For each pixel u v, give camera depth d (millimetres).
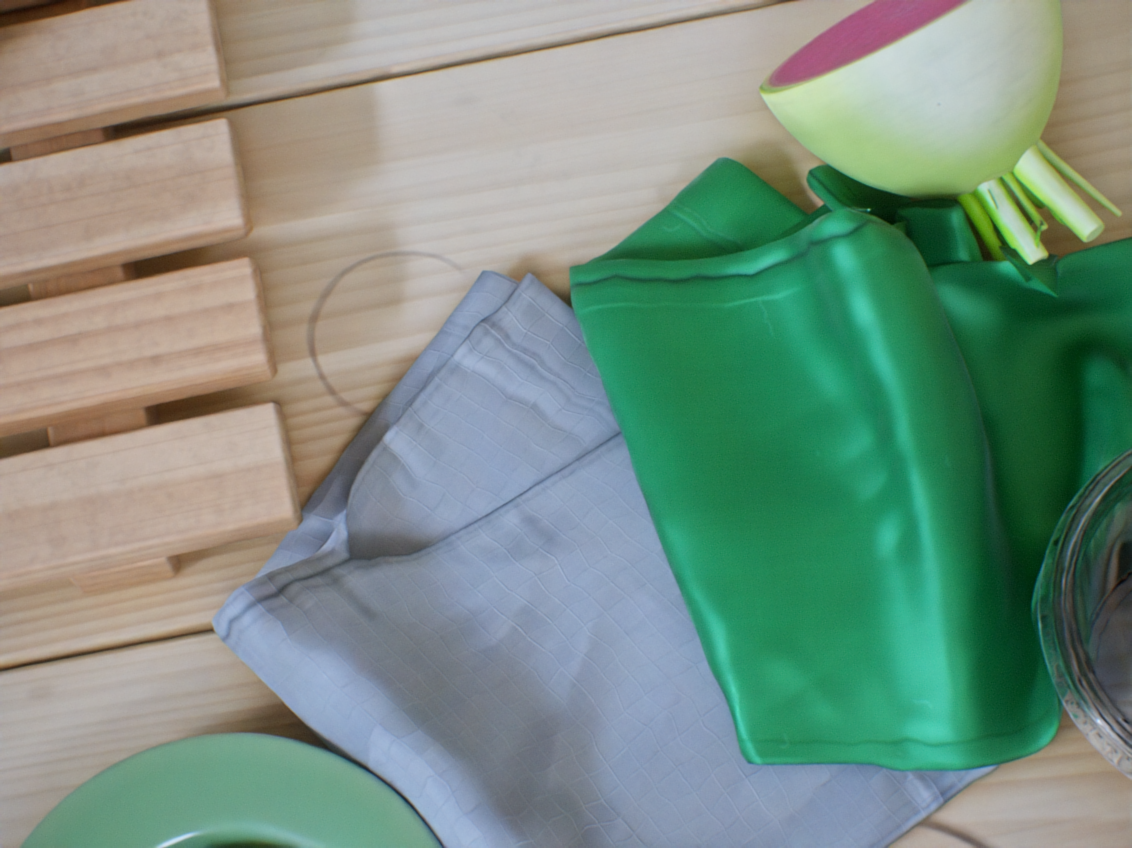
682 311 726
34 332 724
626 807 682
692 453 705
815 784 689
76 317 725
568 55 775
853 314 695
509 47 779
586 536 712
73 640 721
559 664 699
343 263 756
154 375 717
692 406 712
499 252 754
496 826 665
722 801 685
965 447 688
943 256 718
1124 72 761
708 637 689
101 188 738
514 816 669
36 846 681
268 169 768
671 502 701
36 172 742
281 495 702
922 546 682
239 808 683
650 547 710
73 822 683
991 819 686
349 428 738
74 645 721
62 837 682
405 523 719
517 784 675
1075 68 762
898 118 693
